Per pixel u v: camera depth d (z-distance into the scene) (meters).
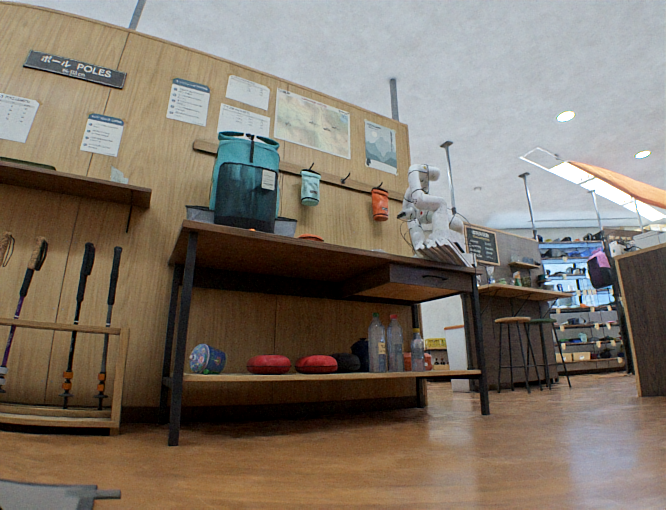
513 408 1.954
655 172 4.450
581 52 2.684
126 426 1.385
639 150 3.977
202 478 0.775
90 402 1.425
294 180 2.231
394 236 2.508
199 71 2.110
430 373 1.670
